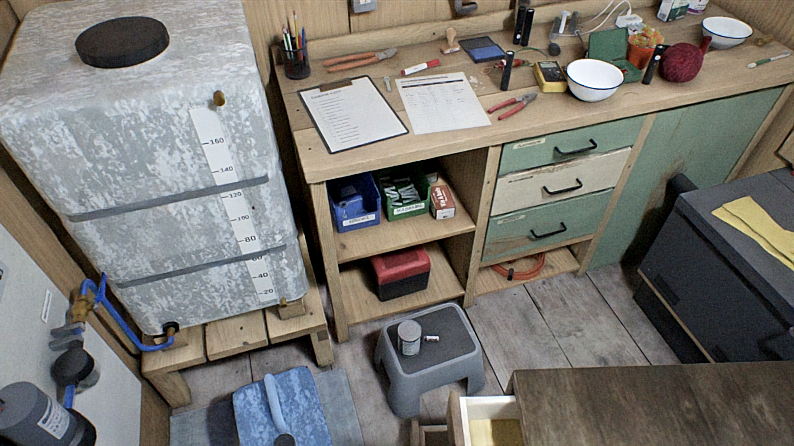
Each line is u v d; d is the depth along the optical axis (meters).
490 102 1.427
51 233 1.198
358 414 1.725
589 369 1.020
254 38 1.505
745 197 1.580
